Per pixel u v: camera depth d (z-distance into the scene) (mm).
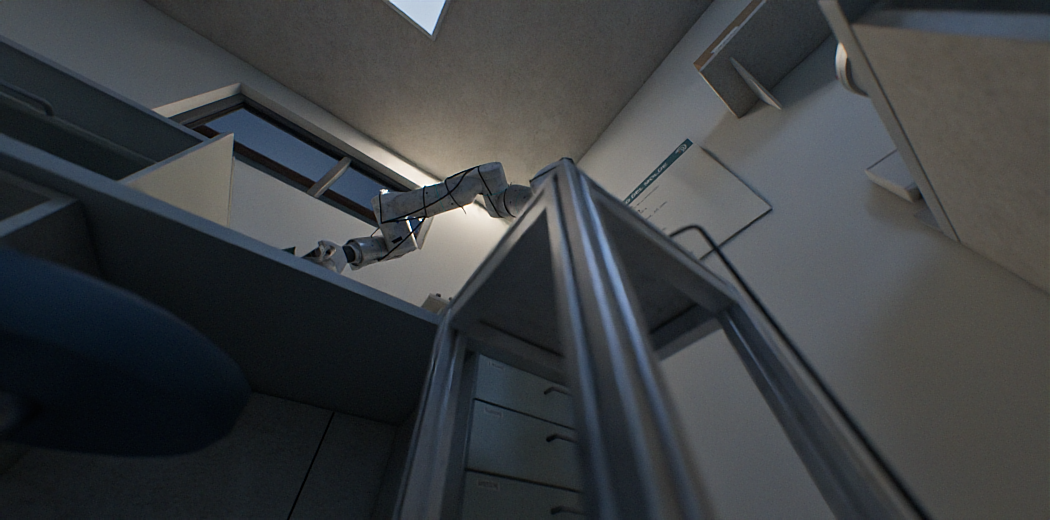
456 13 1664
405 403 968
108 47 1331
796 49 988
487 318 527
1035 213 356
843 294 668
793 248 790
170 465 732
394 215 1061
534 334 558
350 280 643
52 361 247
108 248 554
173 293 632
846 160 776
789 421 344
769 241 848
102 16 1409
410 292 1496
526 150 2159
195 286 619
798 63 1013
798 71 1007
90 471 664
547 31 1719
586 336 196
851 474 290
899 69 343
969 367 497
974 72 277
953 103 322
